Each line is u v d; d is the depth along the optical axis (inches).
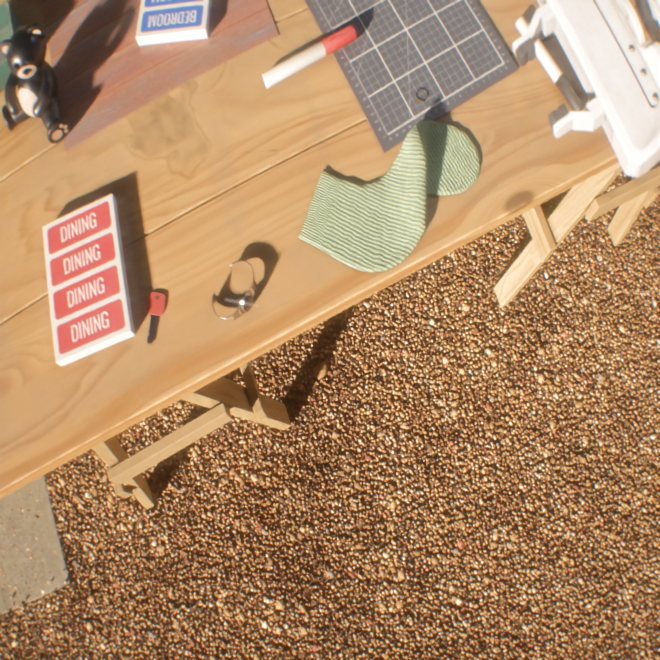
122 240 28.44
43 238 28.65
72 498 55.74
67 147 29.65
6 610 53.26
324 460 55.76
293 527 54.56
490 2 30.77
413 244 27.60
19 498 55.63
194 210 28.62
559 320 58.02
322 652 52.32
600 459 55.00
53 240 27.92
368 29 30.35
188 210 28.68
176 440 38.39
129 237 28.46
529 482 54.68
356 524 54.42
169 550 54.42
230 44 30.53
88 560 54.39
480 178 28.51
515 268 53.81
